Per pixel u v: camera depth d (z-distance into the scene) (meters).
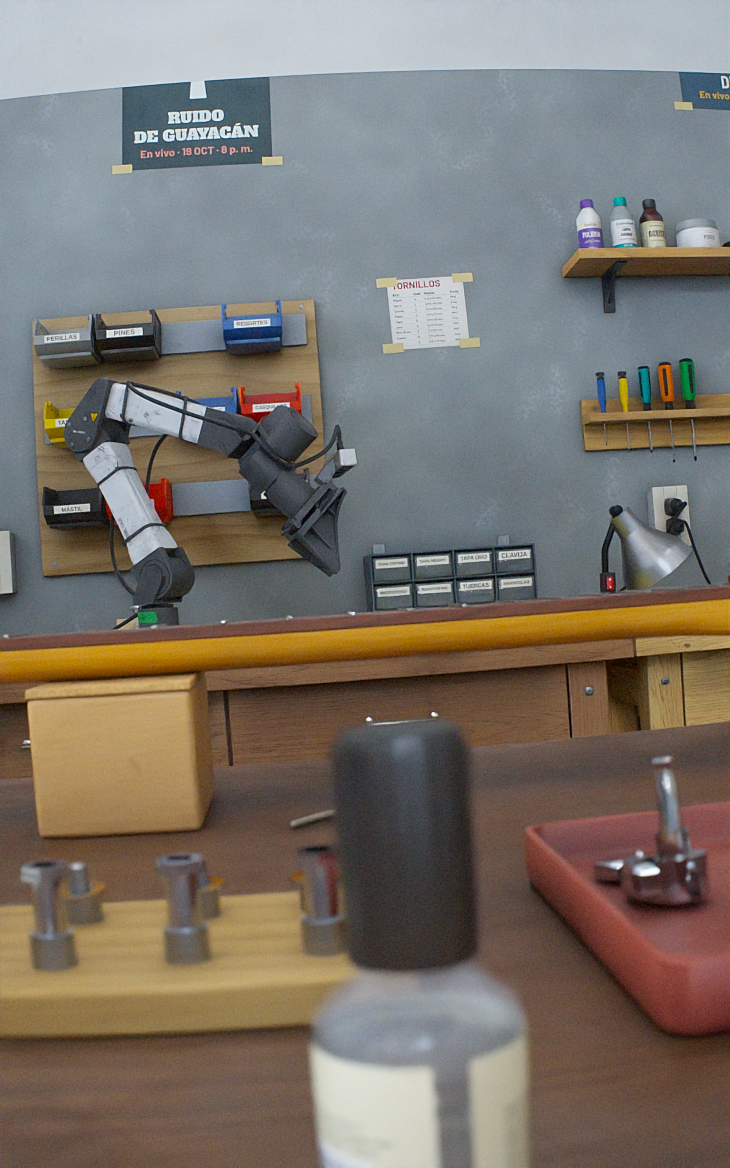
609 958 0.260
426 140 2.287
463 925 0.143
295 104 2.273
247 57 2.270
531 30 2.310
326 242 2.266
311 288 2.260
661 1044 0.218
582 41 2.316
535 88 2.306
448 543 2.257
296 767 0.658
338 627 0.516
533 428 2.276
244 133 2.264
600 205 2.304
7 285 2.224
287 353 2.235
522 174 2.296
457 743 0.146
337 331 2.260
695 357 2.303
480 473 2.266
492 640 0.525
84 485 2.202
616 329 2.295
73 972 0.256
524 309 2.285
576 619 0.522
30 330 2.223
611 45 2.320
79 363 2.168
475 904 0.147
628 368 2.293
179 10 2.266
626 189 2.309
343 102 2.279
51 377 2.206
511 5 2.310
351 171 2.275
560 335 2.287
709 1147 0.171
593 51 2.317
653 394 2.294
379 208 2.275
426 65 2.292
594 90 2.314
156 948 0.274
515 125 2.300
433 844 0.141
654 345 2.299
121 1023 0.243
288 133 2.270
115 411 1.799
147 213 2.246
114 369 2.214
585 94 2.312
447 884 0.142
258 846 0.447
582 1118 0.189
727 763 0.546
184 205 2.251
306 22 2.281
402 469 2.257
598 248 2.154
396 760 0.141
